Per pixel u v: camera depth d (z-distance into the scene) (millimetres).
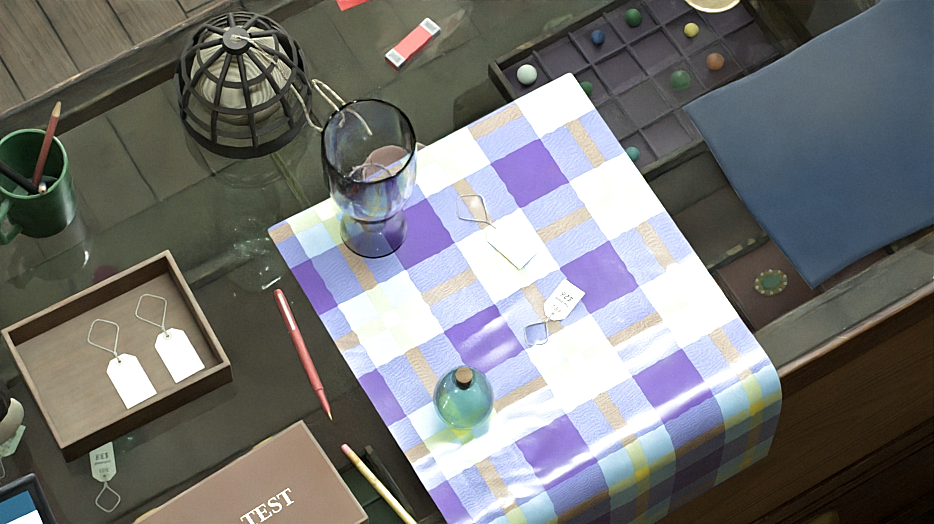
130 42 3678
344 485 2301
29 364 2423
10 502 2209
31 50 3671
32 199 2403
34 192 2450
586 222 2491
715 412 2418
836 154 2524
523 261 2472
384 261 2473
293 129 2509
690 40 2866
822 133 2533
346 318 2448
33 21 3691
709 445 2442
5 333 2398
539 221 2492
